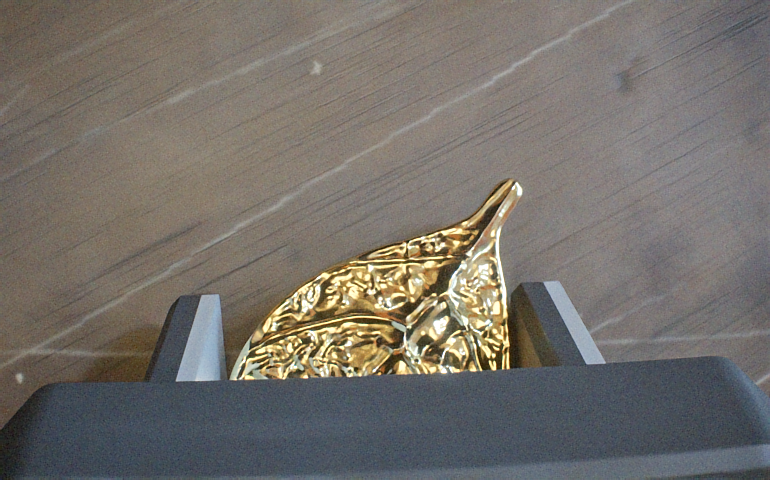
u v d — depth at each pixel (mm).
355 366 202
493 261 208
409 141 235
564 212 233
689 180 236
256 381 146
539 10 243
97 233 228
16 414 146
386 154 234
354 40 239
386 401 141
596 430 133
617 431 132
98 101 234
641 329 228
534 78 239
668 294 230
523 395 141
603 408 137
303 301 204
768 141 239
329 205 231
